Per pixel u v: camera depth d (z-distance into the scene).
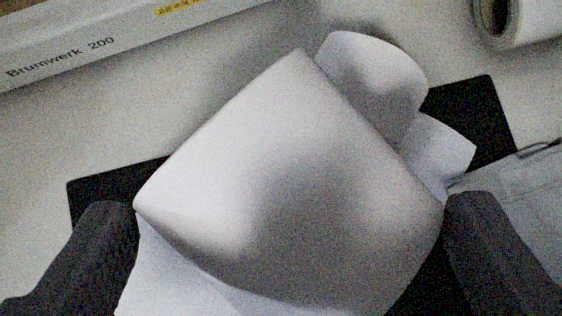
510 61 0.337
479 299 0.115
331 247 0.119
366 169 0.128
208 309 0.197
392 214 0.127
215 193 0.115
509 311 0.099
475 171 0.317
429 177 0.323
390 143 0.273
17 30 0.308
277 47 0.354
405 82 0.266
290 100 0.123
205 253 0.126
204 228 0.120
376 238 0.123
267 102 0.120
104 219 0.127
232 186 0.115
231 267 0.124
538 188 0.309
